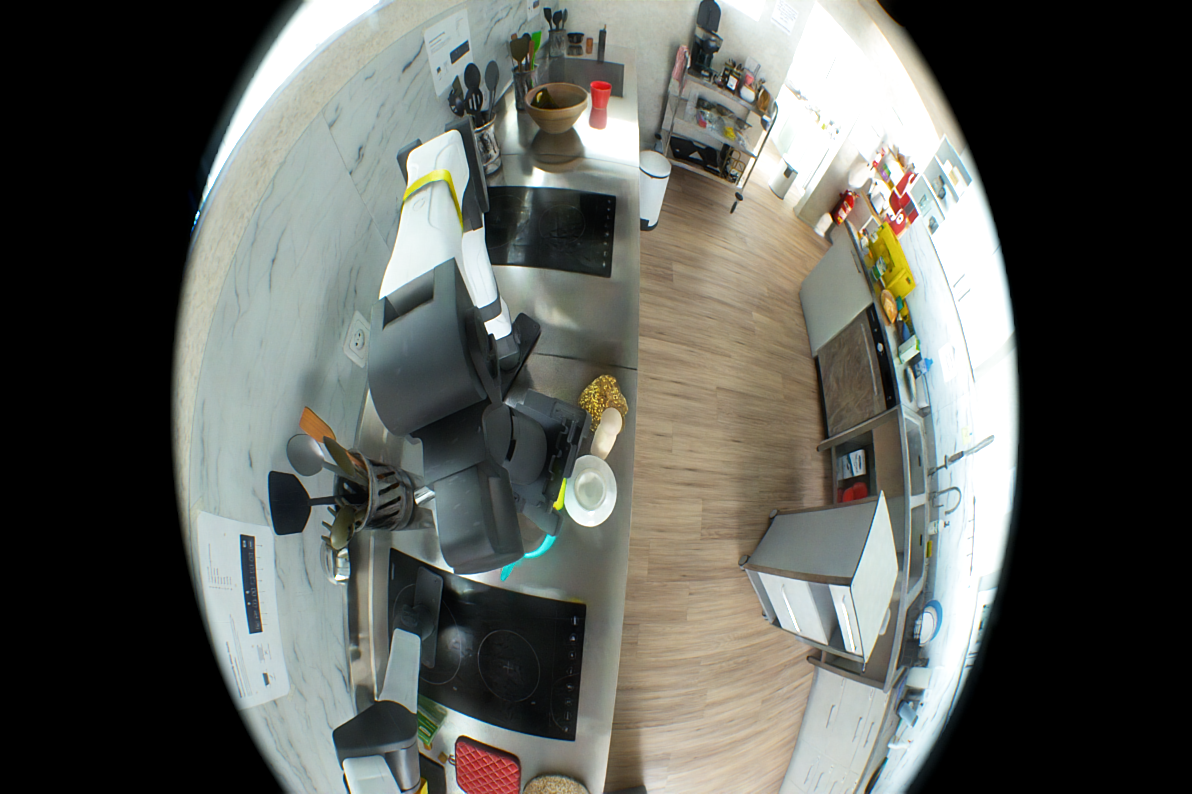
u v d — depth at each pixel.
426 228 0.144
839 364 1.431
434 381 0.126
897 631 0.498
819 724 0.841
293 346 0.246
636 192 0.822
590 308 0.686
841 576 0.617
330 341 0.351
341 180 0.272
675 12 1.044
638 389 1.576
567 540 0.550
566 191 0.787
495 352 0.167
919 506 0.735
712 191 2.158
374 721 0.126
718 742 1.063
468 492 0.150
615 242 0.750
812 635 0.822
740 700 1.146
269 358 0.187
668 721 1.114
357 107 0.228
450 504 0.146
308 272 0.254
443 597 0.484
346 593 0.364
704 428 1.556
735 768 0.985
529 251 0.712
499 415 0.212
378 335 0.120
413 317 0.124
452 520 0.143
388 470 0.455
